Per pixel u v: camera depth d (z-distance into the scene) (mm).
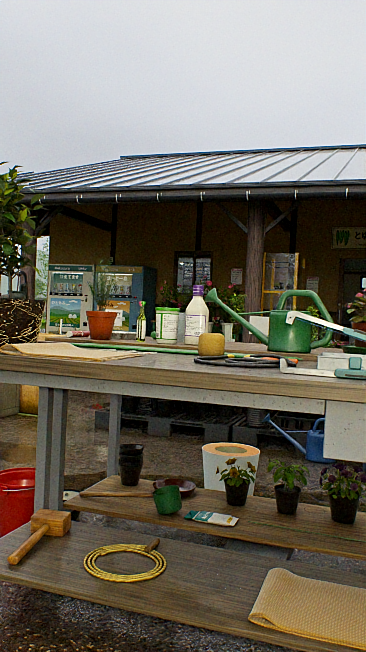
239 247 10738
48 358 1421
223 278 10839
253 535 1923
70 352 1553
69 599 1802
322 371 1297
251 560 1722
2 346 1487
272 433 4046
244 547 2274
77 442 3966
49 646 1543
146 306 10809
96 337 2094
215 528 1971
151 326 11104
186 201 8096
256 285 7687
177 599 1463
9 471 2390
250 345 2228
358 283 18202
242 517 2093
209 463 2482
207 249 10942
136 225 11423
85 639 1585
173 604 1436
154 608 1412
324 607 1441
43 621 1666
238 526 2000
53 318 11212
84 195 8028
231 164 11061
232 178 8151
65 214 9858
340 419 1218
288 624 1353
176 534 2385
